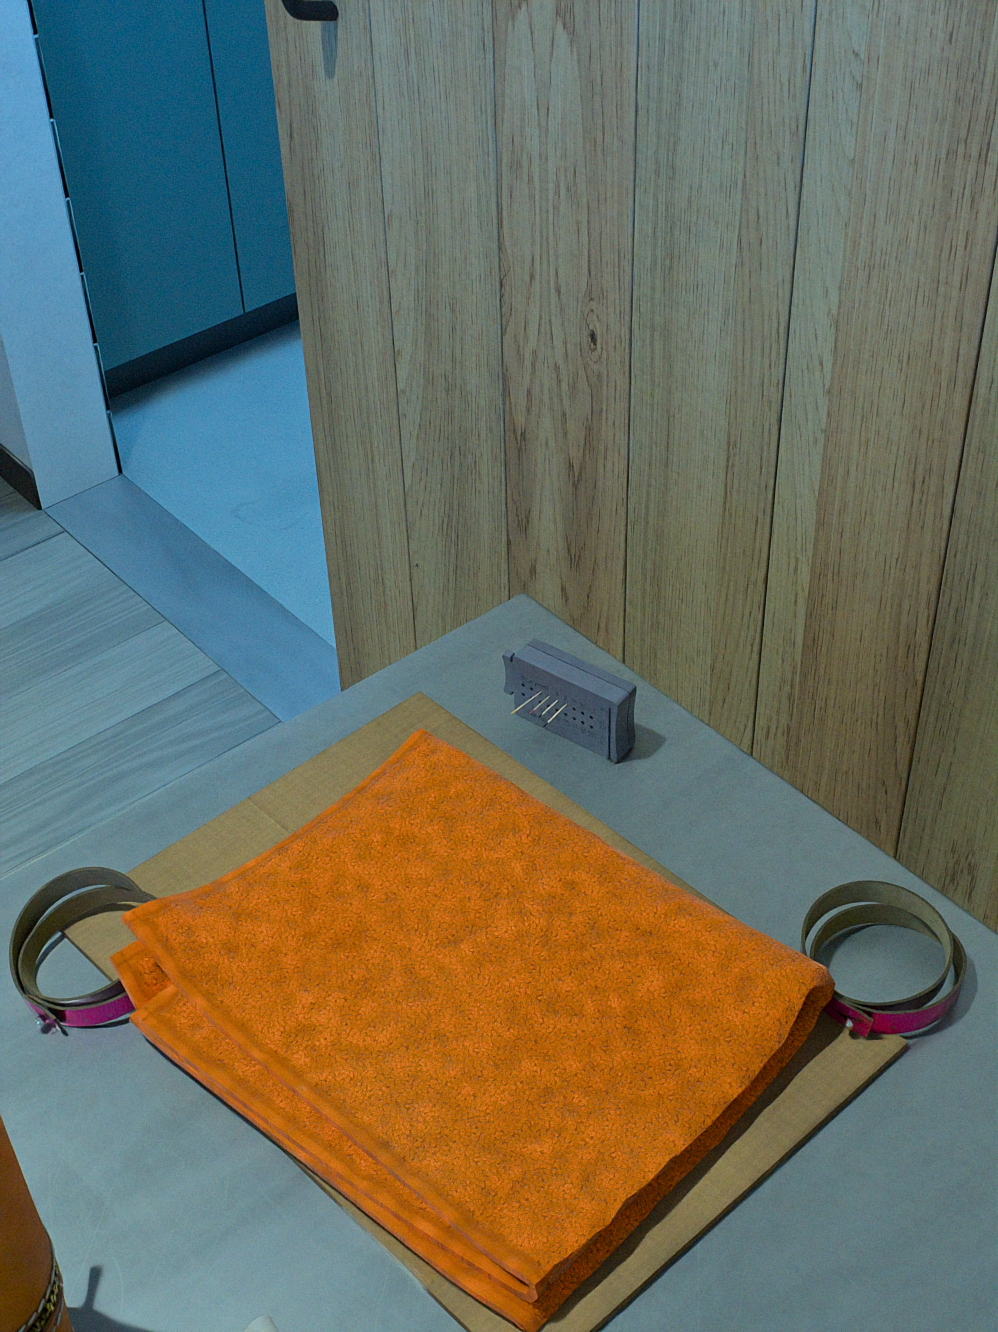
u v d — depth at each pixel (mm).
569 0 1108
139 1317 665
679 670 1342
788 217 1049
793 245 1056
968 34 897
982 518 1038
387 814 824
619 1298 664
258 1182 706
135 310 2476
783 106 1013
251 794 863
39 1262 590
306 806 851
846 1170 708
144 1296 671
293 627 2230
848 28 953
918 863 1226
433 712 898
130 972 753
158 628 2232
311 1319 664
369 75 1304
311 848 812
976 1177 705
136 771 2048
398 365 1453
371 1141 696
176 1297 670
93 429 2405
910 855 1229
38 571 2319
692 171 1093
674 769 873
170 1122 727
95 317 2439
